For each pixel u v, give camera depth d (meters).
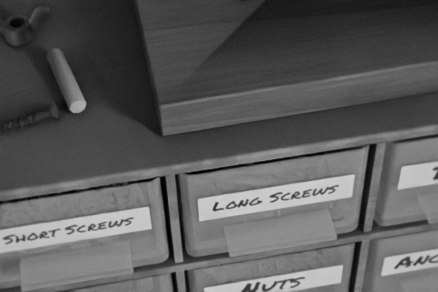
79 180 0.378
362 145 0.393
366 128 0.392
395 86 0.397
